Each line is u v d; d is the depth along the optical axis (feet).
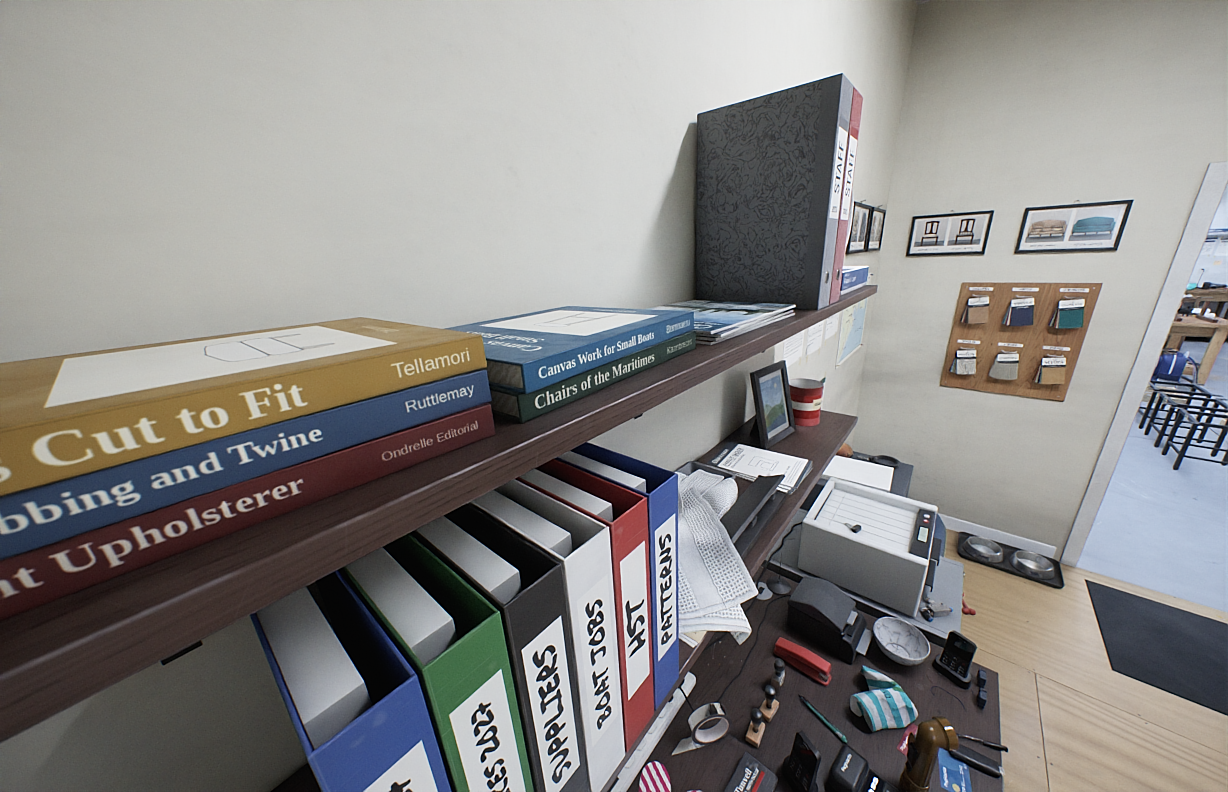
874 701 3.142
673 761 3.000
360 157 1.260
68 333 0.904
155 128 0.947
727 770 2.934
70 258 0.889
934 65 6.934
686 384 1.311
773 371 3.584
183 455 0.534
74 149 0.869
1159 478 10.245
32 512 0.453
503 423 0.940
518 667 0.927
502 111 1.587
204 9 0.973
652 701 1.508
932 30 6.831
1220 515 8.830
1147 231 6.022
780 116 2.229
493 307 1.704
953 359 7.881
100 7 0.864
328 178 1.209
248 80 1.048
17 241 0.836
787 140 2.240
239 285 1.101
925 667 3.582
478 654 0.830
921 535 4.324
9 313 0.844
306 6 1.108
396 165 1.339
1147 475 10.394
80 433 0.466
